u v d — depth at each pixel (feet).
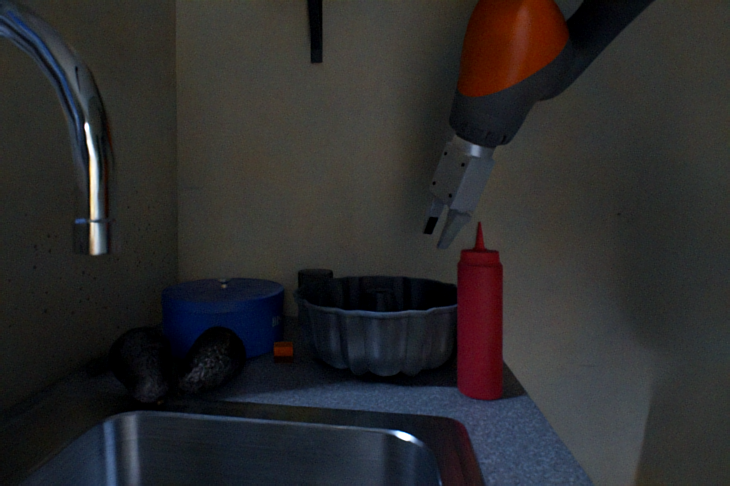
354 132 2.897
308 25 2.929
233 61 3.013
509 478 1.249
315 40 2.874
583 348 2.710
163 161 2.898
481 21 1.940
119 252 2.419
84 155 0.808
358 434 1.505
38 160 1.853
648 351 2.655
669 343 2.636
